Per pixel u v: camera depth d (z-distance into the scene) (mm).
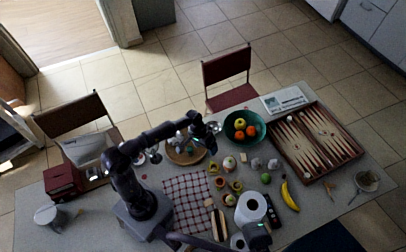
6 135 2130
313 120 1561
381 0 2594
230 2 3495
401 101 2552
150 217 1099
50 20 3355
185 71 2825
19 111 2572
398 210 1998
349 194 1324
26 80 2795
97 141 1555
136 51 3010
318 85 2680
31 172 2219
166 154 1428
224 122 1500
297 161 1419
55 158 2286
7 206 2071
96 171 1353
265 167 1412
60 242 1229
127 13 2739
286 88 1711
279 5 3439
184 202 1317
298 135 1507
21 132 2089
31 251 1215
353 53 2924
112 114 2531
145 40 3111
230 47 3018
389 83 2676
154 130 818
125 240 1227
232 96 2015
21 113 2558
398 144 2297
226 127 1522
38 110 2574
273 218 1252
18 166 2252
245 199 1096
